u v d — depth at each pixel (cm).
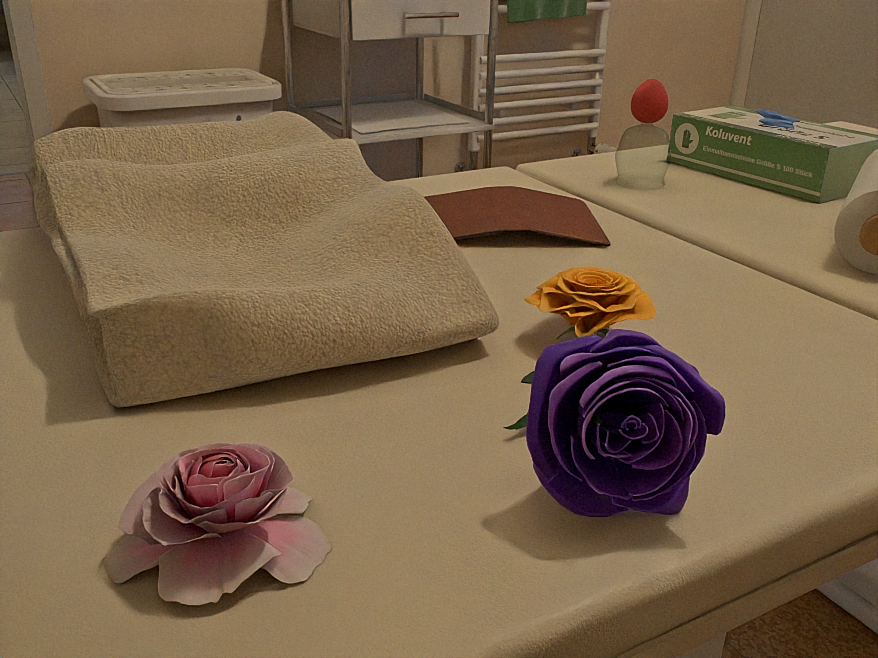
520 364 62.0
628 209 98.0
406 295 60.6
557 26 263.2
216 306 54.5
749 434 53.9
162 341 54.9
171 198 72.4
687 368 44.3
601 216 94.6
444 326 60.5
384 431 53.5
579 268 66.2
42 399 56.3
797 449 52.5
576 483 47.1
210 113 187.4
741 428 54.5
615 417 45.0
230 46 217.2
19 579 41.0
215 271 66.3
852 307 74.7
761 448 52.5
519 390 58.5
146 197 72.1
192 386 55.5
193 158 83.4
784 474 50.0
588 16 267.4
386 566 42.2
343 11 185.0
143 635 37.9
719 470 50.2
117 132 81.2
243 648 37.3
